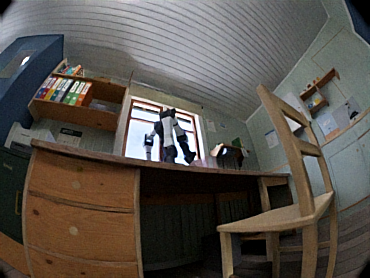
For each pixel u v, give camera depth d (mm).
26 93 570
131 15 1006
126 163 492
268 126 2201
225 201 1523
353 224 286
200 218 1272
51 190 317
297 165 245
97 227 353
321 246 246
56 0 415
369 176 329
